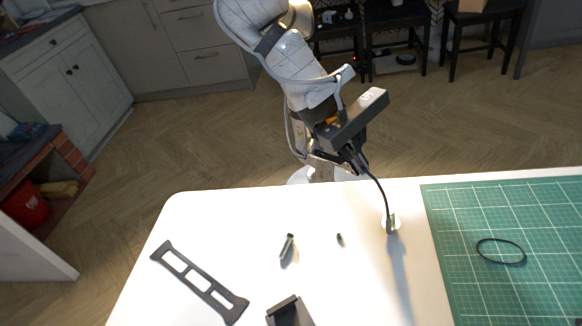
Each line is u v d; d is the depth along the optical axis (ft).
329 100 1.633
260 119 7.705
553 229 1.815
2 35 6.621
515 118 6.025
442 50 7.554
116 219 6.134
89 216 6.348
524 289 1.618
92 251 5.654
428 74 7.710
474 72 7.394
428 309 1.646
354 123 1.498
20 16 7.332
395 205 2.159
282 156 6.539
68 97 7.107
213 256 2.144
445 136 6.038
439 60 7.801
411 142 6.099
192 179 6.562
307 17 2.329
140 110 9.289
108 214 6.282
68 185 6.992
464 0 6.266
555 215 1.874
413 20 6.853
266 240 2.155
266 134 7.207
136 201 6.402
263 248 2.113
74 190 6.895
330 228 2.125
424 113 6.659
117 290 4.962
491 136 5.806
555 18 7.015
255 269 2.011
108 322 1.942
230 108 8.366
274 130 7.260
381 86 7.728
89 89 7.654
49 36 6.777
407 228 2.013
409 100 7.092
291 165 6.286
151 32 7.897
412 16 6.755
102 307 4.795
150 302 1.985
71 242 5.918
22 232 4.461
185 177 6.653
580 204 1.894
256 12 1.507
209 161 6.891
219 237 2.251
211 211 2.450
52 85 6.754
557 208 1.904
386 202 1.812
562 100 6.134
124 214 6.192
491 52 7.540
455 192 2.129
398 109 6.931
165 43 8.059
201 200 2.559
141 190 6.623
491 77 7.123
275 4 1.500
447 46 7.840
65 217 6.468
